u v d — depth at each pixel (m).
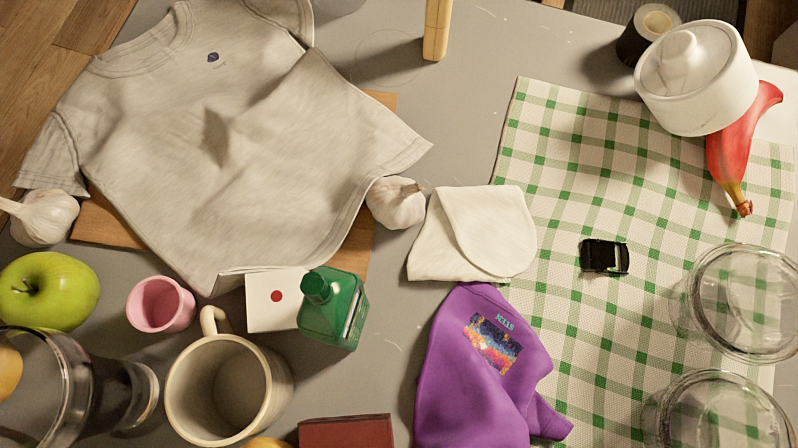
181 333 0.494
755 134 0.559
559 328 0.495
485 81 0.579
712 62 0.476
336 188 0.525
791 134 0.559
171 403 0.388
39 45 1.453
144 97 0.561
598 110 0.566
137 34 0.599
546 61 0.587
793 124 0.563
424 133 0.559
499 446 0.426
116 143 0.533
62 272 0.452
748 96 0.489
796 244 0.521
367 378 0.482
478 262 0.502
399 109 0.568
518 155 0.550
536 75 0.582
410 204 0.490
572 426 0.456
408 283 0.509
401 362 0.486
